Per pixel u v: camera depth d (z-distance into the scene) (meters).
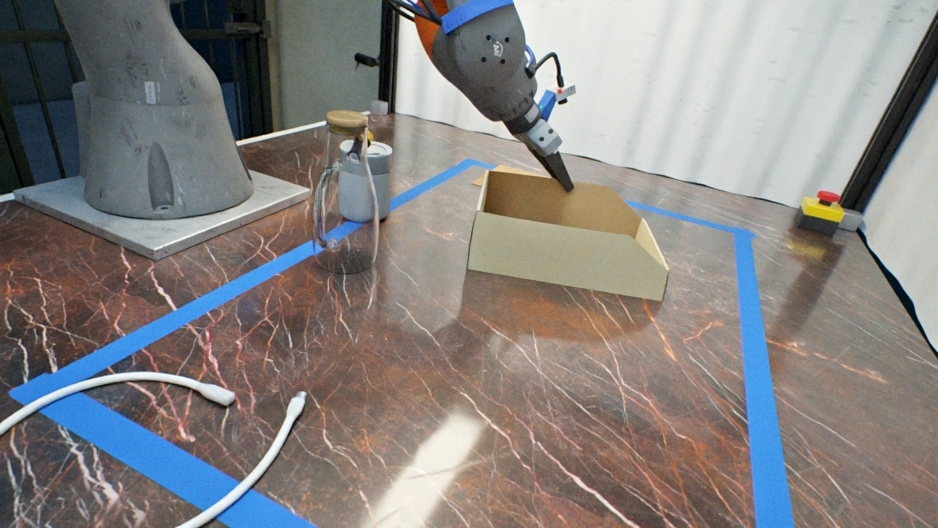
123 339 0.533
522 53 0.664
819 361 0.657
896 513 0.459
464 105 1.494
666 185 1.264
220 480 0.403
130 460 0.410
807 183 1.200
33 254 0.652
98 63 0.662
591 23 1.266
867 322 0.765
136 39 0.646
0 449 0.406
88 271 0.634
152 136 0.709
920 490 0.487
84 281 0.615
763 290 0.817
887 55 1.061
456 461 0.447
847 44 1.083
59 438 0.421
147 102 0.690
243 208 0.806
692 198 1.197
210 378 0.499
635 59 1.255
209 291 0.627
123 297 0.596
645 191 1.200
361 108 2.329
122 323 0.555
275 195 0.866
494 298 0.695
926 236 0.875
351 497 0.404
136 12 0.631
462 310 0.659
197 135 0.741
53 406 0.448
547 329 0.644
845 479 0.486
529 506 0.417
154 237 0.691
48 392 0.460
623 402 0.542
